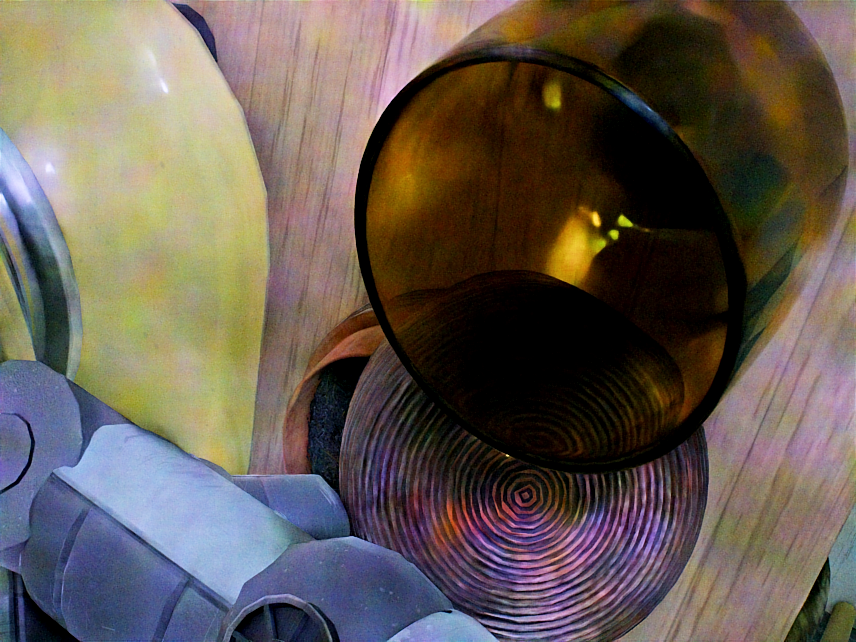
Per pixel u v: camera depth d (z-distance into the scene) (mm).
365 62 342
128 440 200
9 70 371
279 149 371
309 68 353
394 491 309
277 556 183
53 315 397
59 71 359
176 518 188
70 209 380
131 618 184
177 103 344
